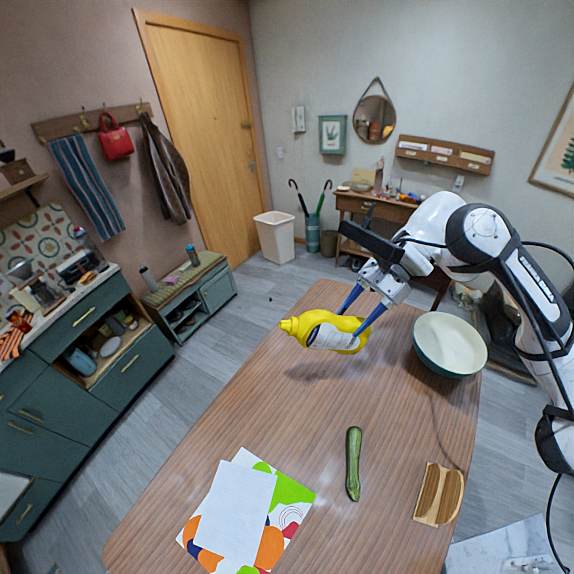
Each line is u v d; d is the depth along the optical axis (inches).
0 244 24.89
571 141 28.87
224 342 68.40
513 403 49.74
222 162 62.65
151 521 16.13
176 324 64.06
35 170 24.76
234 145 62.41
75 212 35.18
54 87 19.92
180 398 57.23
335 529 15.89
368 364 25.49
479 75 30.19
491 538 14.96
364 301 32.07
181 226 62.85
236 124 57.93
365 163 63.92
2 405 24.75
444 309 72.98
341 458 19.53
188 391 58.46
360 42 35.17
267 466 19.37
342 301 32.24
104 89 26.21
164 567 13.81
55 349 31.93
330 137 59.89
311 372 25.28
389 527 15.57
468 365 23.25
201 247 73.95
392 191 66.54
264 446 20.57
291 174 79.74
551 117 28.30
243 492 17.97
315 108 55.16
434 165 53.51
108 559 13.61
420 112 43.73
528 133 33.56
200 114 46.64
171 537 15.42
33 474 31.54
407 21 27.74
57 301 31.07
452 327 26.23
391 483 17.77
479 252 9.79
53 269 35.93
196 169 56.48
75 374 42.08
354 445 18.85
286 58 44.48
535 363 11.36
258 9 34.45
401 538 14.91
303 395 23.63
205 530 15.93
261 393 24.02
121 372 48.04
